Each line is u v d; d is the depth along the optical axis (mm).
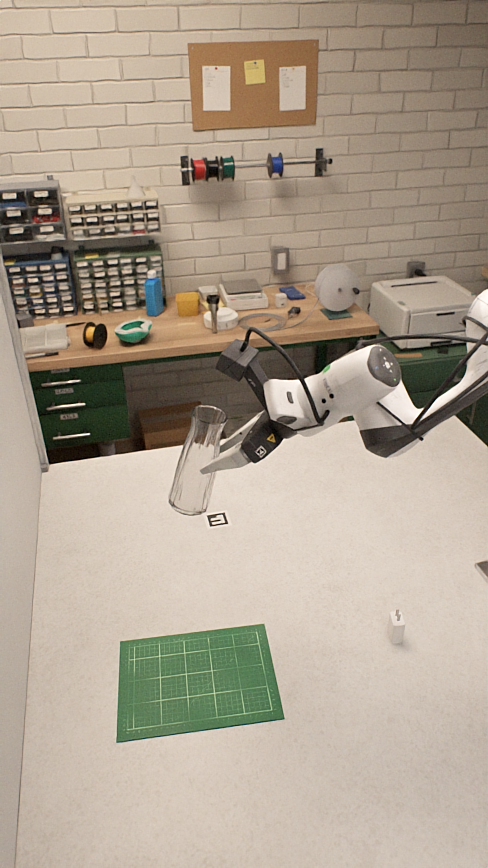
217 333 2365
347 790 1016
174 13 2233
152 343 2299
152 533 1568
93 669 1227
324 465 1803
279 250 2702
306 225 2723
